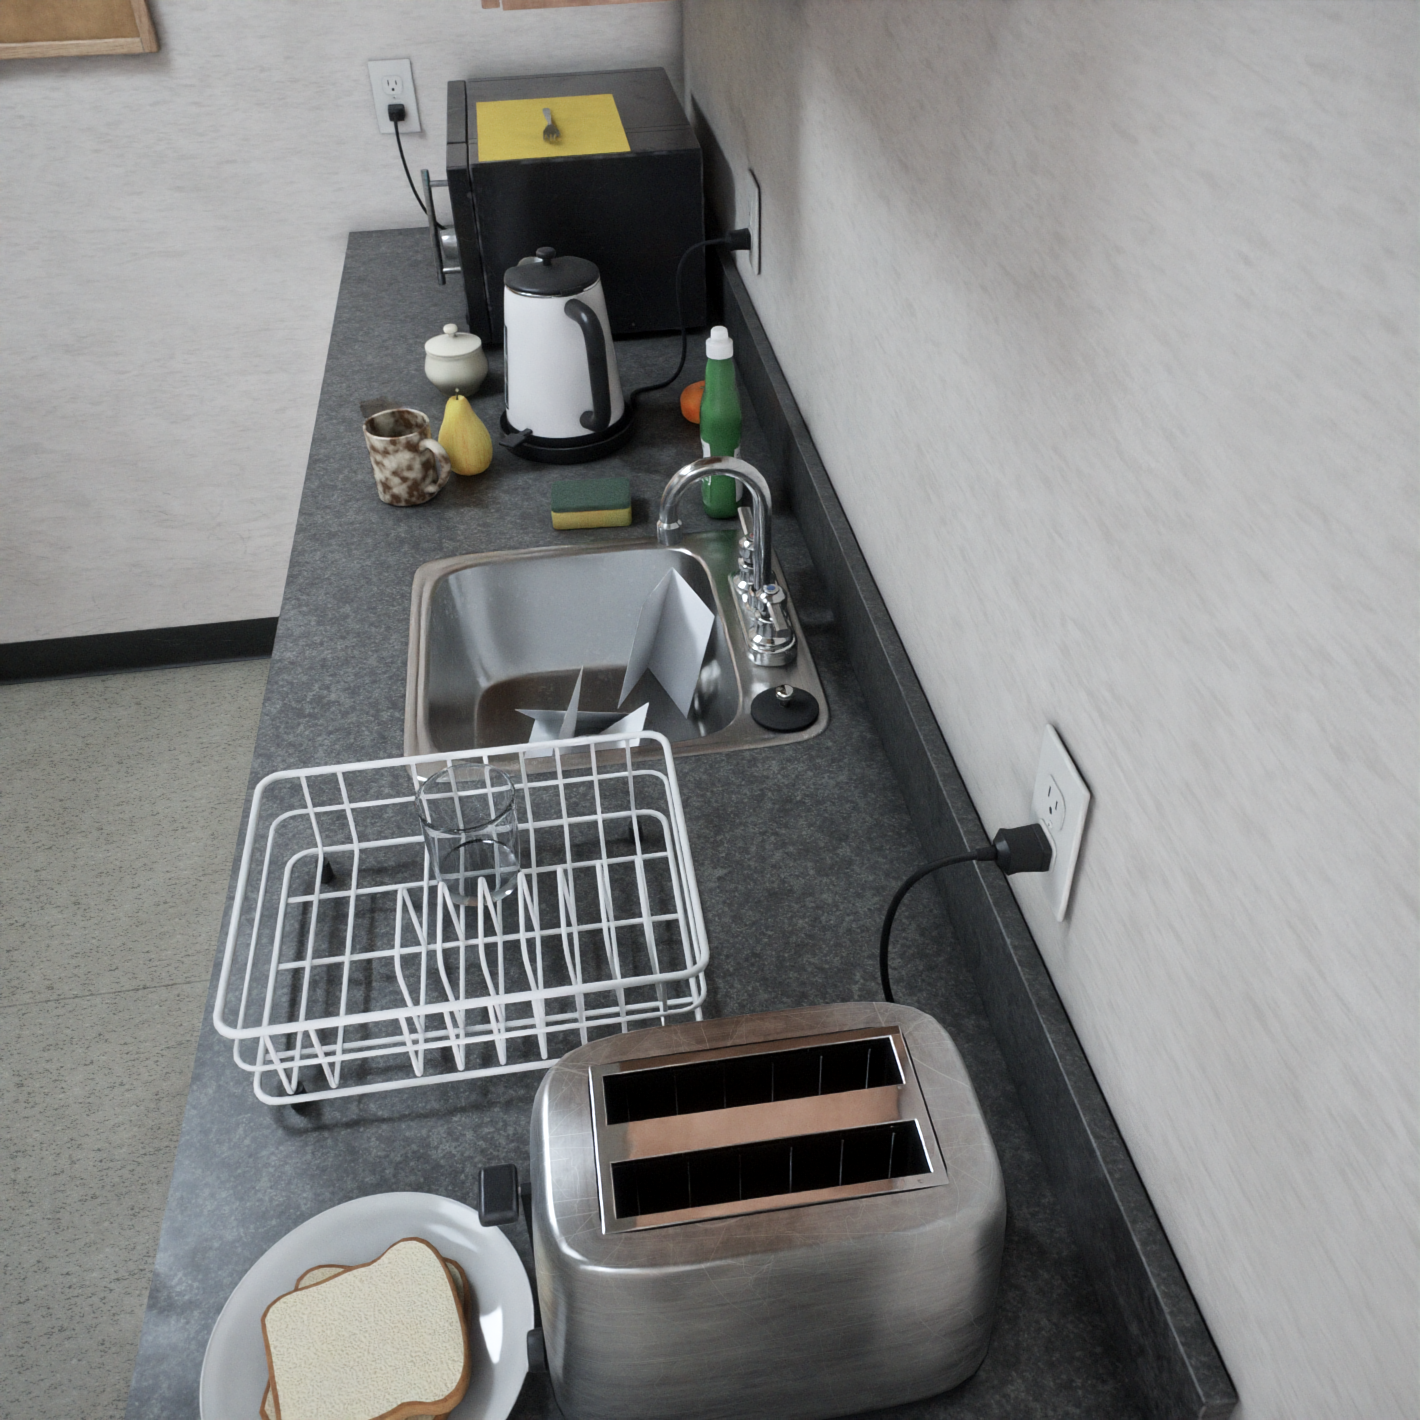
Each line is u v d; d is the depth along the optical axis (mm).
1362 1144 558
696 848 1164
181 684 2877
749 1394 744
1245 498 592
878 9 1084
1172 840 704
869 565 1327
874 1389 763
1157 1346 752
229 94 2248
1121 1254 790
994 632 960
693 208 1898
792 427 1563
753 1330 702
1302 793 572
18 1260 1859
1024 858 862
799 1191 757
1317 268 521
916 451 1112
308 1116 963
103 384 2523
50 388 2514
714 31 1936
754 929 1089
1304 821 573
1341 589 527
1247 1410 696
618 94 2075
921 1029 776
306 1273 851
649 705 1563
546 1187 705
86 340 2467
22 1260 1859
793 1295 688
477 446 1664
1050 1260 864
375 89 2268
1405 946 512
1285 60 528
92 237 2358
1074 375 766
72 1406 1704
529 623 1581
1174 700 683
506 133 1927
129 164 2293
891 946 1072
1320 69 506
